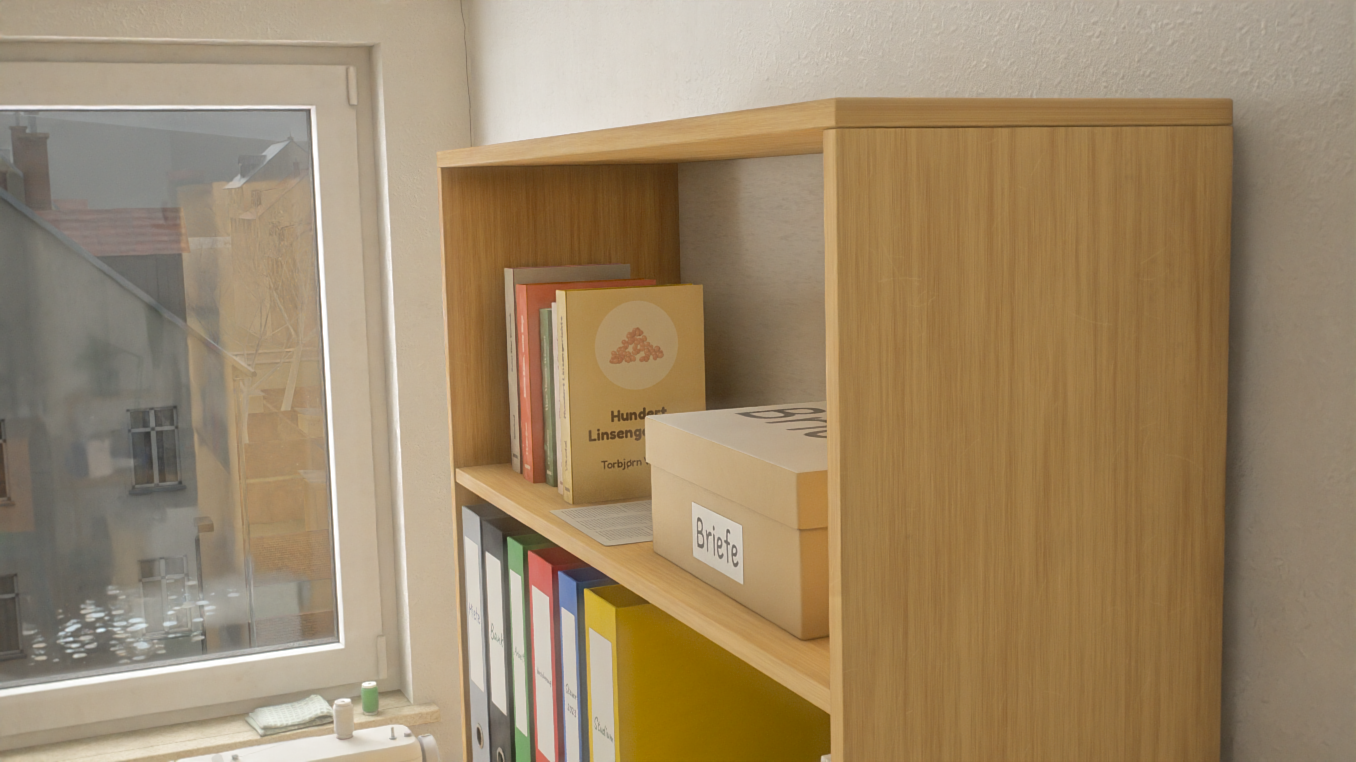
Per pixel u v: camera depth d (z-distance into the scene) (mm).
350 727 2299
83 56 2529
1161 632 1015
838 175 880
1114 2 1122
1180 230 985
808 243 1527
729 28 1721
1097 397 973
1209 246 997
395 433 2745
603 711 1334
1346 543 959
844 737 923
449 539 2770
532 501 1540
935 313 917
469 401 1741
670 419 1270
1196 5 1045
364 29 2612
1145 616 1008
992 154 921
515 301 1670
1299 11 962
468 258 1723
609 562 1288
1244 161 1015
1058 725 988
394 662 2857
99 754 2563
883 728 933
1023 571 964
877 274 897
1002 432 946
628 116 2022
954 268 919
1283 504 1005
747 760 1359
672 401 1552
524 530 1600
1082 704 995
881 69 1428
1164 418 997
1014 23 1235
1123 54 1117
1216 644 1036
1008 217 930
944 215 912
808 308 1537
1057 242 947
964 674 954
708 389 1779
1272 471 1012
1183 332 995
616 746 1311
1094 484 979
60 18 2418
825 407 1317
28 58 2496
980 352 933
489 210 1727
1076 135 944
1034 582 968
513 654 1583
